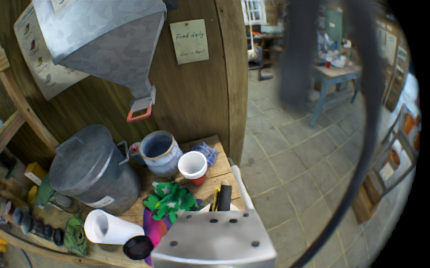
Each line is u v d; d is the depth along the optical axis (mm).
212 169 469
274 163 1179
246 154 1377
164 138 495
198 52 383
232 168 598
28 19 177
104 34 156
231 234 75
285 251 512
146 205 412
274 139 1398
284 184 974
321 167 893
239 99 506
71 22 127
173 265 53
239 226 84
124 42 183
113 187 334
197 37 353
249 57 437
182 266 52
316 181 826
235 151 720
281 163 1146
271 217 799
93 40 158
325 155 956
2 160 640
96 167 275
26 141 514
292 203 805
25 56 257
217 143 555
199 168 441
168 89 454
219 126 585
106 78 247
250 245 57
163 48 367
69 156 300
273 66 2942
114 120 506
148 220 364
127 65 233
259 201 953
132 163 580
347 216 362
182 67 411
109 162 329
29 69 295
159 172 423
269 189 1001
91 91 416
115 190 342
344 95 1156
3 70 174
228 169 450
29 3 139
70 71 354
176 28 331
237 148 704
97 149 310
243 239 65
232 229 82
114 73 242
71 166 270
